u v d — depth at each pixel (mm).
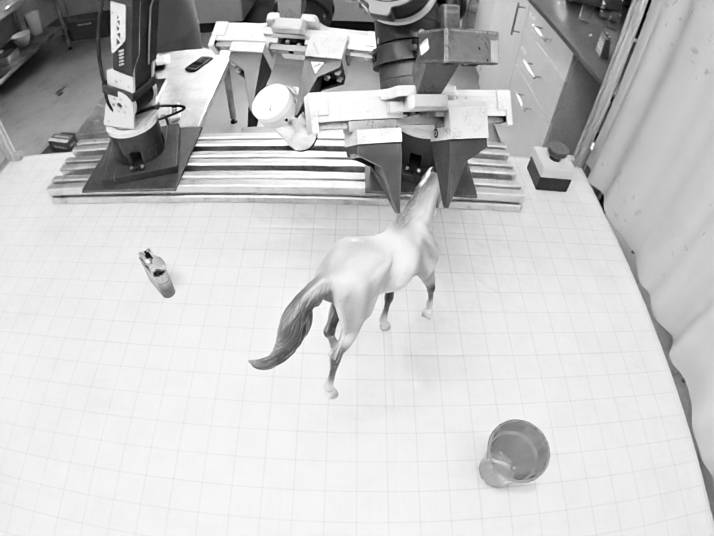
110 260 679
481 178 798
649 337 609
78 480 460
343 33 421
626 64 1278
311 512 460
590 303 649
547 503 463
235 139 828
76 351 572
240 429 519
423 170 739
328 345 597
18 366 549
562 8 1606
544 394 554
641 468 483
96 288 643
